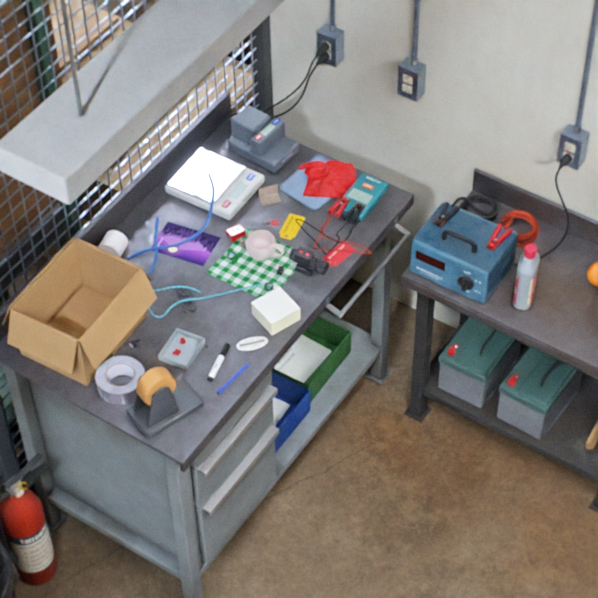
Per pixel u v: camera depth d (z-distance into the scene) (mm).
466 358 5110
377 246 4986
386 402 5431
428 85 4894
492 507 5144
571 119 4640
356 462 5268
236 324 4499
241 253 4677
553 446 5106
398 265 5596
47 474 4920
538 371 5071
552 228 4935
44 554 4865
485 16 4564
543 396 5005
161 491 4568
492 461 5264
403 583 4962
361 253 4673
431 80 4871
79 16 5771
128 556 5039
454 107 4892
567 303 4732
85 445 4659
